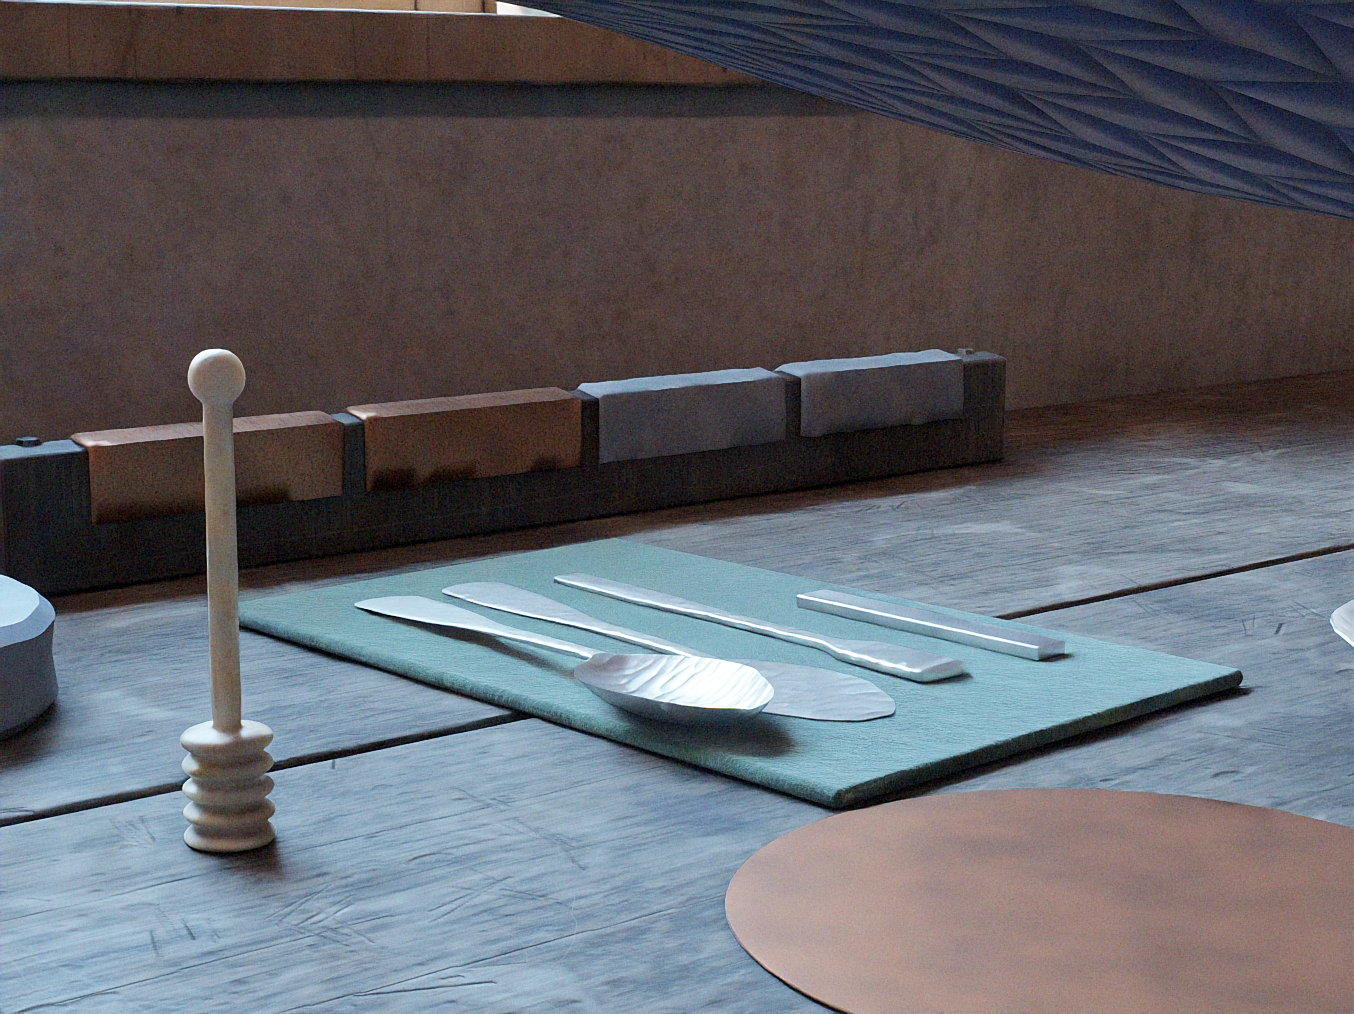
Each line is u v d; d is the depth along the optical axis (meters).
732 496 0.944
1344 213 0.145
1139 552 0.838
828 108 1.115
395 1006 0.417
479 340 1.003
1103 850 0.500
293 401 0.948
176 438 0.776
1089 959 0.436
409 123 0.965
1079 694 0.615
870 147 1.136
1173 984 0.424
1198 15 0.124
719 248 1.083
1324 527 0.891
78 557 0.761
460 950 0.443
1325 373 1.388
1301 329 1.386
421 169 0.972
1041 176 1.219
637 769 0.565
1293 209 0.148
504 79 0.978
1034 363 1.236
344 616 0.706
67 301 0.878
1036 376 1.239
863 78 0.140
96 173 0.879
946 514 0.914
